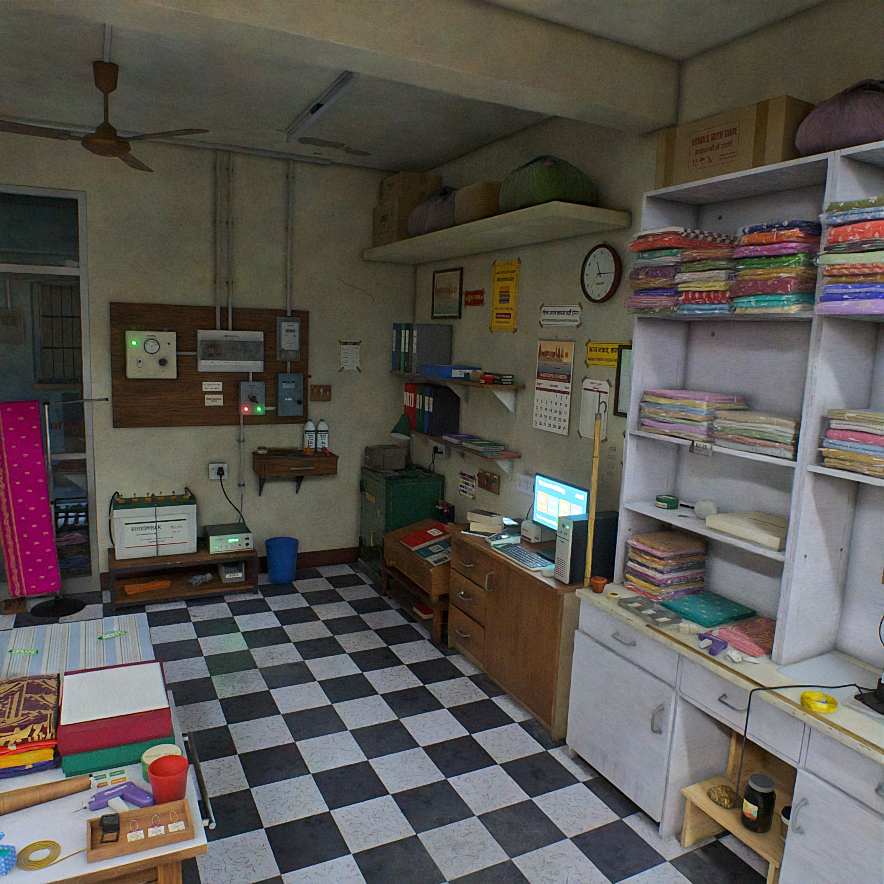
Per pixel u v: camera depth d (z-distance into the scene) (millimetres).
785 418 2324
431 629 4174
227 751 2944
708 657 2274
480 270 4466
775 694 2036
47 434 4152
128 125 4113
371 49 2294
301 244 4915
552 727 3133
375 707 3360
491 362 4387
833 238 1927
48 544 4236
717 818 2305
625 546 2939
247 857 2339
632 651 2616
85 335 4385
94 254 4333
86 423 4469
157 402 4629
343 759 2930
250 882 2228
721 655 2295
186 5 2023
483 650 3649
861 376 2183
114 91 3505
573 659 2920
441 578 4097
